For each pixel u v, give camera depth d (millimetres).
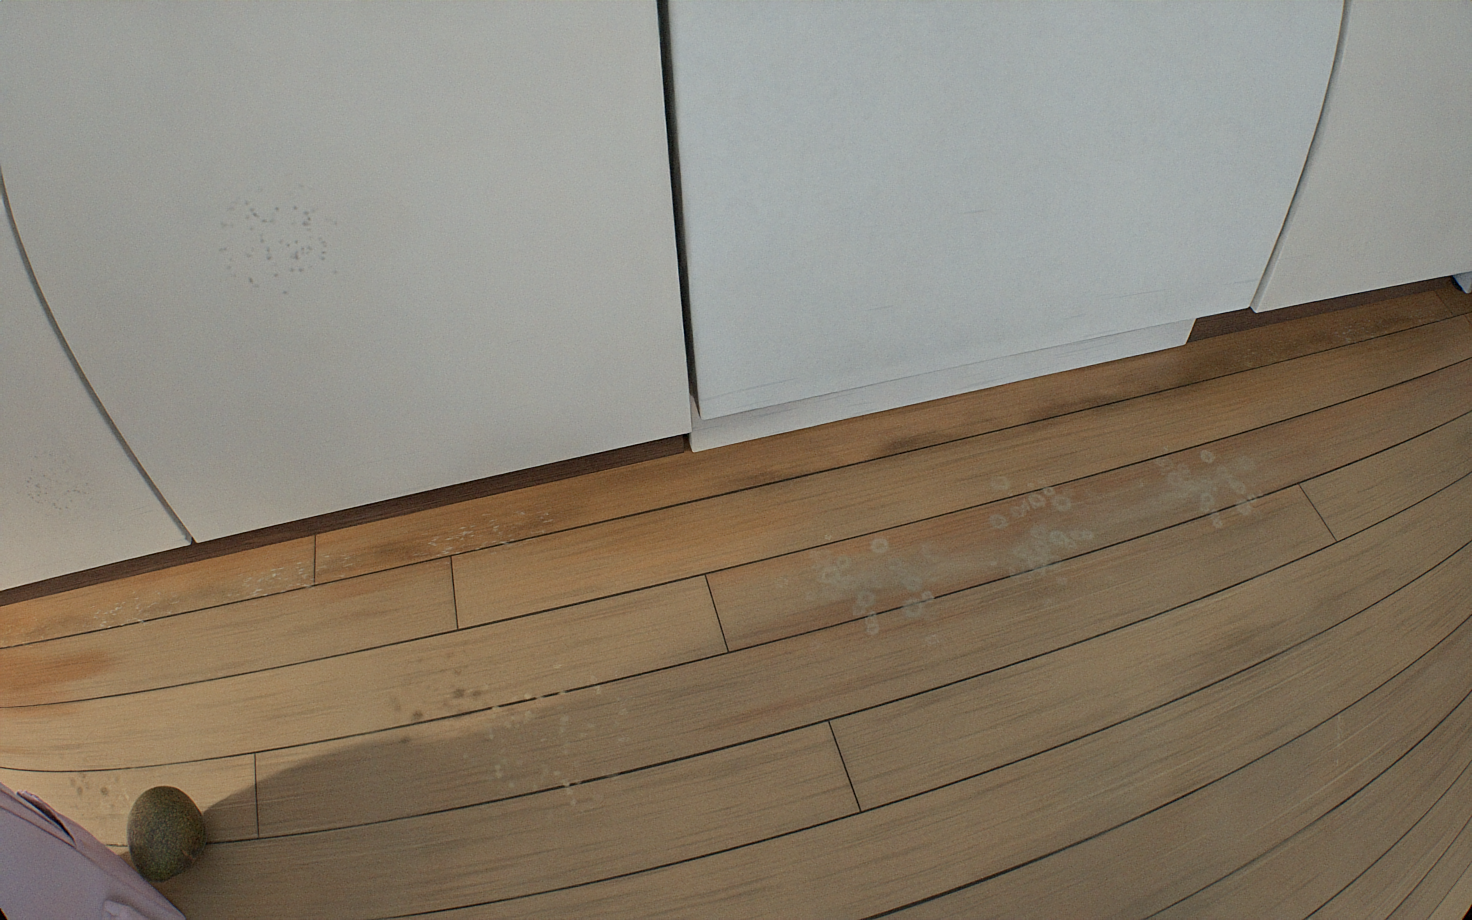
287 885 610
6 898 275
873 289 704
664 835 653
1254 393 947
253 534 812
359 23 435
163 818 570
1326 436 902
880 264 686
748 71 534
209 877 604
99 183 437
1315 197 752
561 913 611
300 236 522
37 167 402
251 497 674
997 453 894
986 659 746
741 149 577
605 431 735
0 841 303
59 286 474
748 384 746
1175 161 681
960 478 874
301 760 685
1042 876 620
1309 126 683
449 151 514
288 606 785
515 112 508
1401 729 661
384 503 834
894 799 668
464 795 672
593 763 692
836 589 795
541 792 675
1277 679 715
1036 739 696
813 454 897
